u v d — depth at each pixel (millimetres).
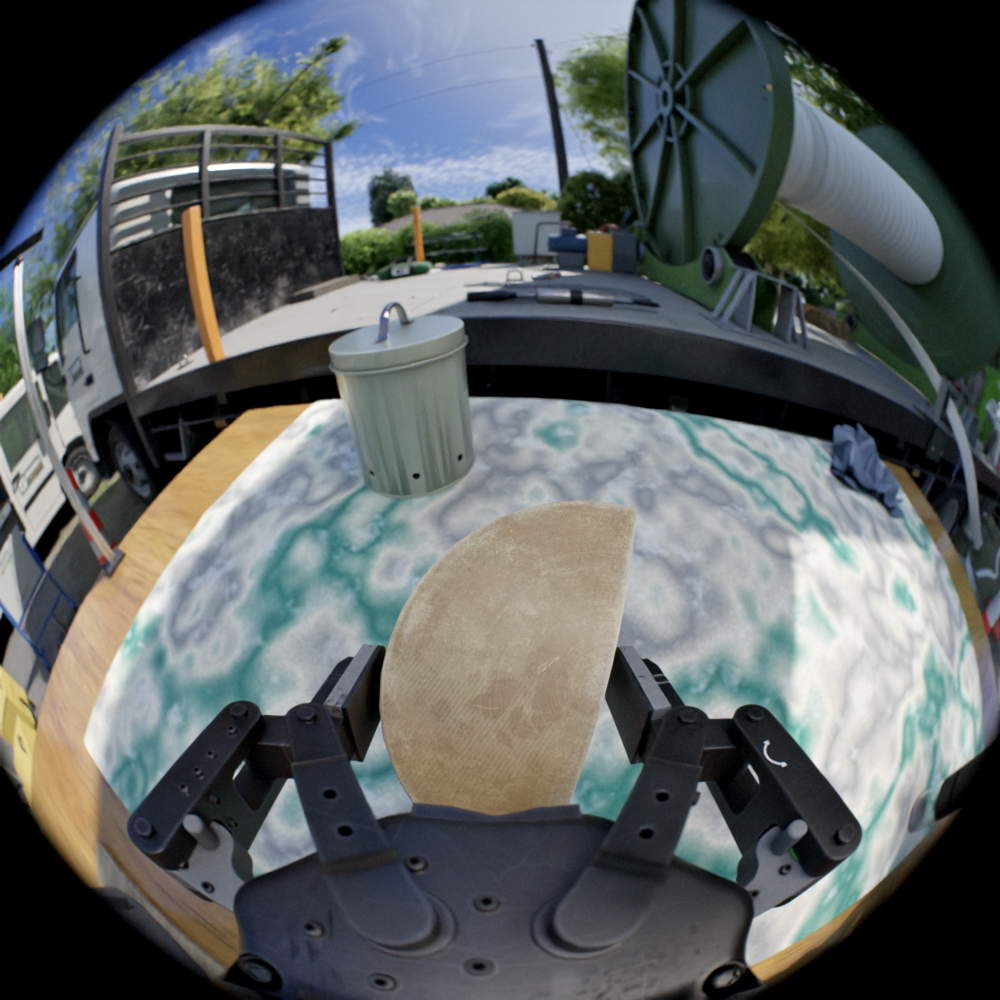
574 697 94
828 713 196
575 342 752
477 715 92
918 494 420
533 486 488
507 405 665
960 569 219
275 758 61
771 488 462
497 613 111
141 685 238
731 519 417
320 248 2266
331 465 556
